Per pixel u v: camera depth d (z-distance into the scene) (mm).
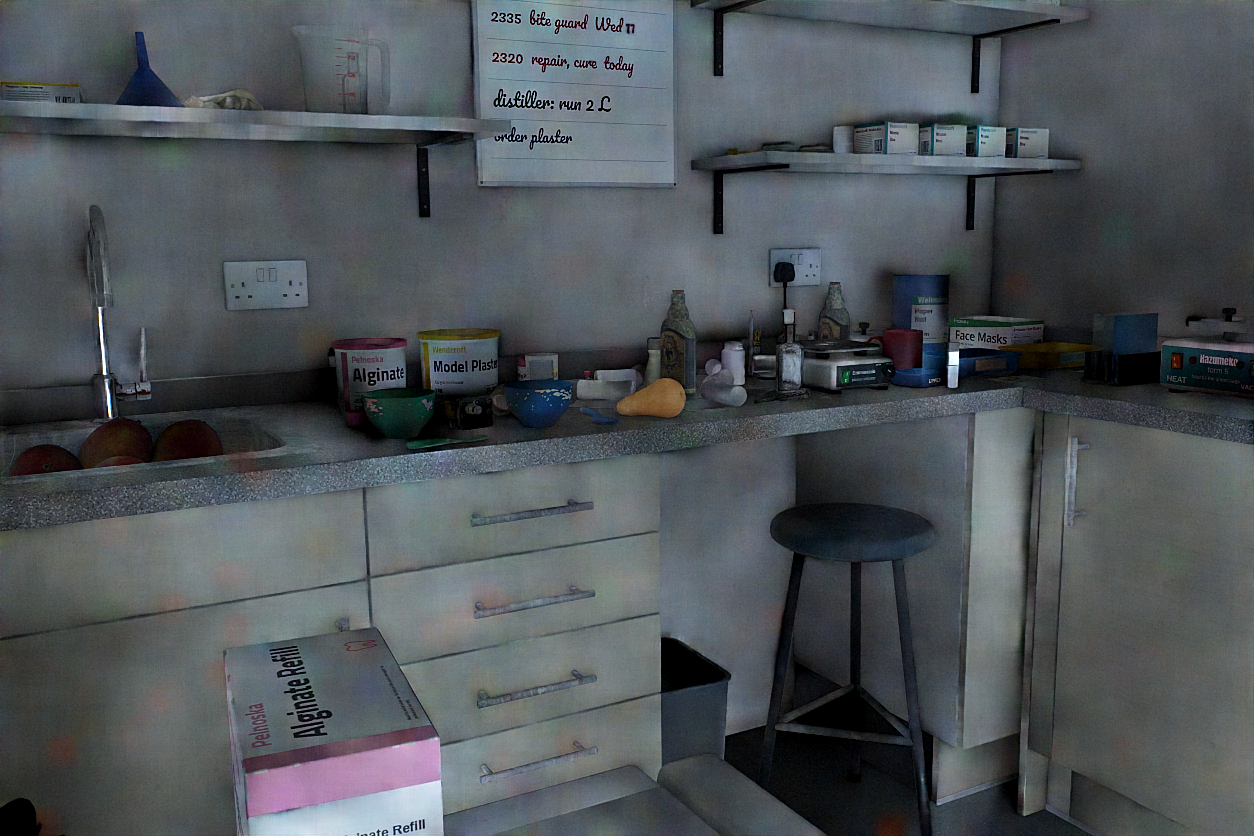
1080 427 2079
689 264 2445
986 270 2883
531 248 2259
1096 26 2555
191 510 1469
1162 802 1994
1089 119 2593
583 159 2276
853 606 2315
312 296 2060
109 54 1847
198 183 1940
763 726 2720
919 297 2525
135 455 1643
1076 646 2131
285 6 1970
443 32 2112
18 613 1386
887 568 2407
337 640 514
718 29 2391
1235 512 1824
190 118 1663
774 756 2565
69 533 1401
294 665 484
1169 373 2023
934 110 2726
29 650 1397
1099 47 2552
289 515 1533
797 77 2517
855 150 2467
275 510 1522
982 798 2363
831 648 2605
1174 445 1911
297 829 397
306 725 425
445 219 2164
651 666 1859
